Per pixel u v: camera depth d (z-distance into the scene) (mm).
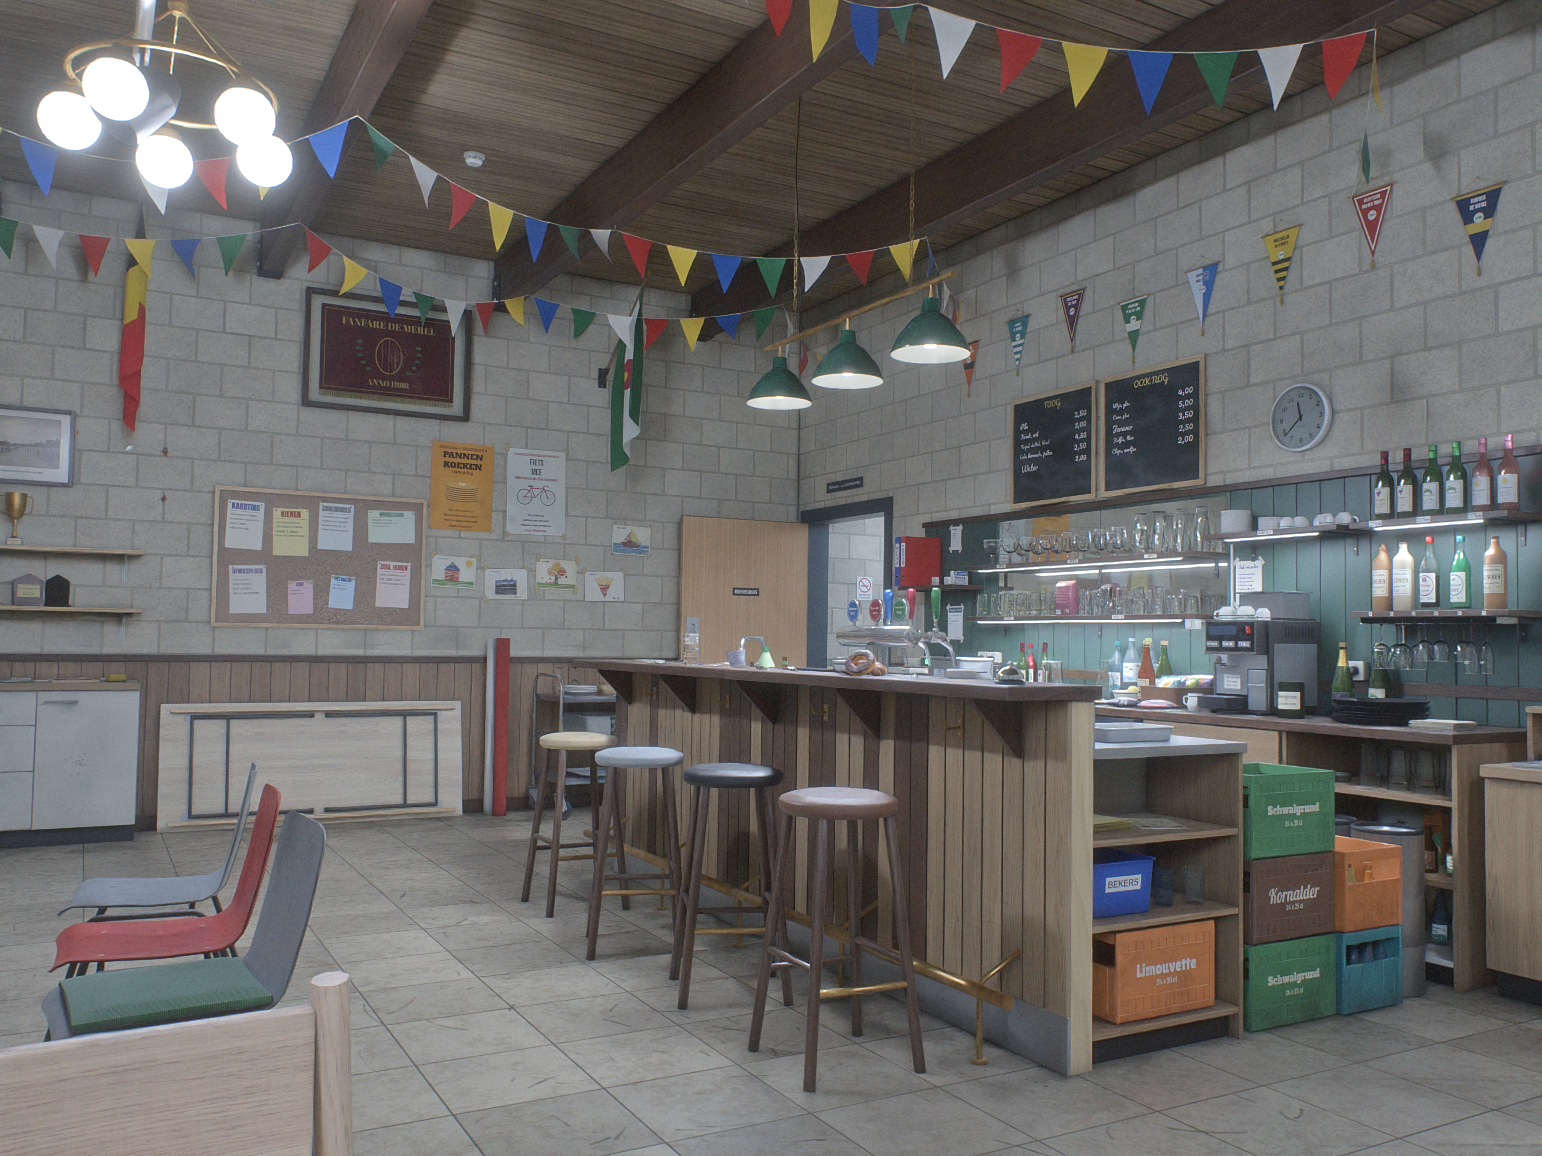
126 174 7003
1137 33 5215
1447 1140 3009
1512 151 4872
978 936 3757
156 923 3116
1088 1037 3457
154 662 7407
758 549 9280
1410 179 5247
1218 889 3844
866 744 4330
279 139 4136
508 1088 3261
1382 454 5163
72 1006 2328
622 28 5241
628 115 6113
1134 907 3649
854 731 4398
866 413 8864
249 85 3771
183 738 7421
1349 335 5476
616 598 8888
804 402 5741
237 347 7697
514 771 8473
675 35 5292
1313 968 3964
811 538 9543
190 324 7571
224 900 5485
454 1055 3509
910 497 8352
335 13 5151
